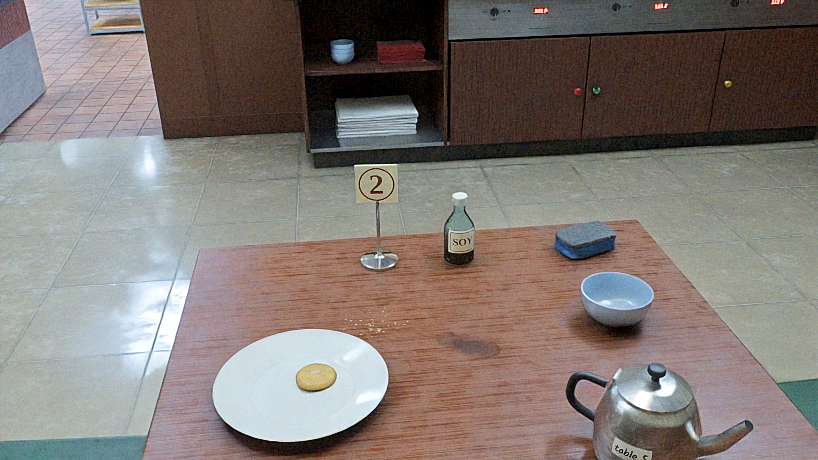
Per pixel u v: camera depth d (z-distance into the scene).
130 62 5.596
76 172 3.729
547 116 3.655
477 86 3.543
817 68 3.706
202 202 3.398
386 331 1.216
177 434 1.010
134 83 5.103
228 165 3.784
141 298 2.687
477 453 0.972
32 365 2.349
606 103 3.660
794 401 1.468
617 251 1.440
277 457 0.970
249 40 3.937
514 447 0.980
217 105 4.075
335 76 4.051
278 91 4.081
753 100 3.745
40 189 3.551
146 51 5.886
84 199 3.444
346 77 4.061
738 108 3.756
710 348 1.164
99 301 2.673
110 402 2.188
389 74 4.081
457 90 3.540
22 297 2.704
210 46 3.926
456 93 3.546
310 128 3.842
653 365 0.906
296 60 4.015
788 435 0.993
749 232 3.070
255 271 1.391
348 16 3.913
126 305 2.648
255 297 1.312
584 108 3.659
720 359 1.139
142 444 1.388
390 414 1.040
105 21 6.600
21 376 2.301
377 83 4.096
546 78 3.564
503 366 1.131
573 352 1.159
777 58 3.656
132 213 3.307
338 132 3.776
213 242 3.056
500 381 1.100
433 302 1.290
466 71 3.503
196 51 3.931
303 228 3.156
